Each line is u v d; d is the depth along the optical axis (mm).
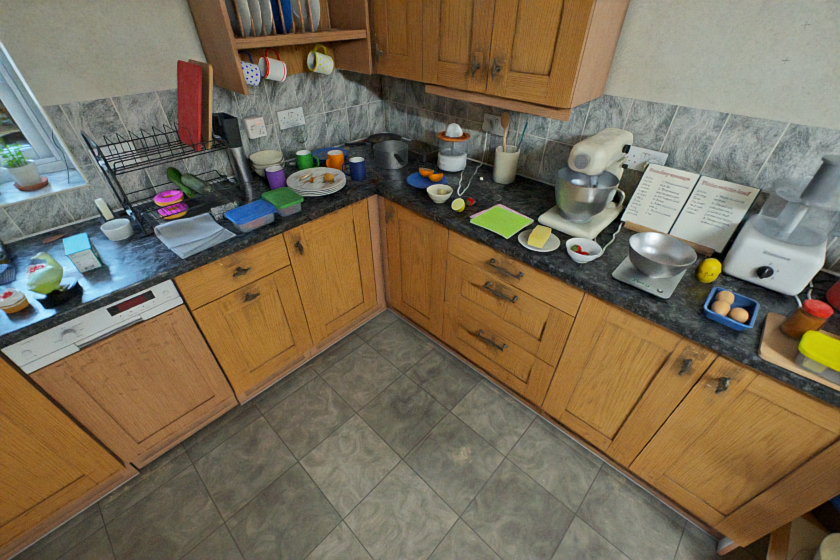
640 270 1134
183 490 1512
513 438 1691
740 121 1182
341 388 1903
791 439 977
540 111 1342
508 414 1787
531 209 1543
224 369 1573
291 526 1411
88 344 1172
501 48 1316
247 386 1712
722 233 1241
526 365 1581
